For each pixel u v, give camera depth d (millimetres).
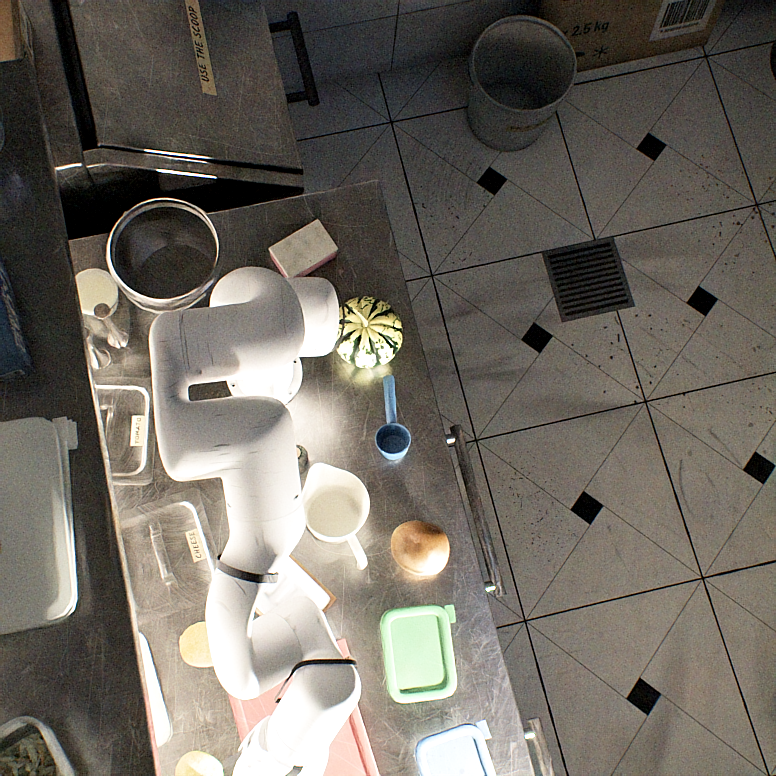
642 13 2770
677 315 2751
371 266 1805
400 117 2861
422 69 2901
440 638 1578
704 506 2622
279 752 1230
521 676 2494
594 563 2572
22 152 1221
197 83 1862
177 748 1589
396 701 1551
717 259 2797
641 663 2516
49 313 1173
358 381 1750
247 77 1938
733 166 2869
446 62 2911
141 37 1823
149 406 1715
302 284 1351
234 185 1868
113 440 1703
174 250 1790
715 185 2852
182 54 1864
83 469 1130
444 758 1535
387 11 2630
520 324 2723
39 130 1230
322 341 1361
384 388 1735
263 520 1131
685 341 2733
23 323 1169
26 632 1084
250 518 1132
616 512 2607
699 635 2540
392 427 1710
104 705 1070
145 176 1761
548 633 2523
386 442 1719
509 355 2700
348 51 2756
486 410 2658
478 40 2636
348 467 1712
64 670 1077
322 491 1699
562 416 2664
